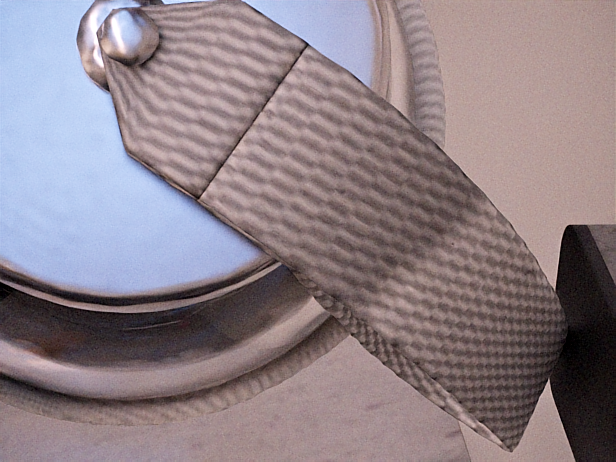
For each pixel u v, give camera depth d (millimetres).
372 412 661
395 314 116
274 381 168
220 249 114
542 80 481
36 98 112
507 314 130
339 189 109
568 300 158
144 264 113
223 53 109
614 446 140
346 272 111
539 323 140
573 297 156
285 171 108
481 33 535
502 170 538
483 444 626
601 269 148
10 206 112
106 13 111
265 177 107
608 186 441
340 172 109
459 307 122
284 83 108
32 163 112
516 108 511
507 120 523
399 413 661
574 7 444
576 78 452
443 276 118
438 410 663
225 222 111
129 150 109
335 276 111
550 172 488
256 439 650
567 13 450
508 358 138
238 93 108
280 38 108
